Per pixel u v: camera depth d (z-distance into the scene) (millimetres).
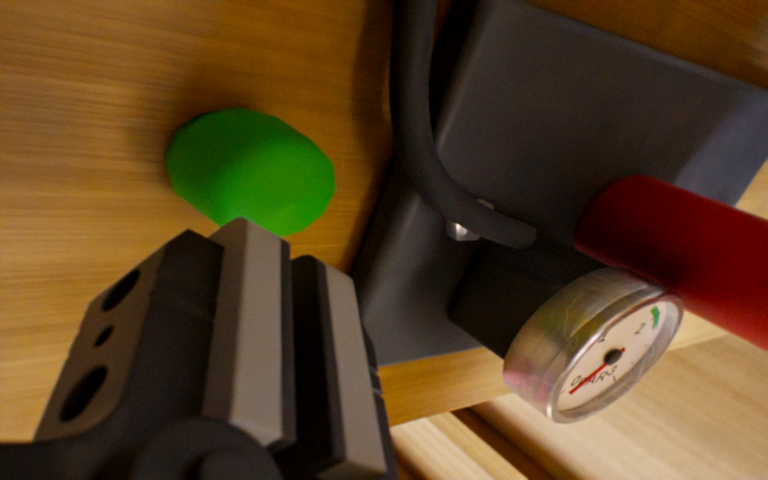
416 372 211
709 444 640
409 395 217
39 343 122
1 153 99
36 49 93
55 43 94
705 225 168
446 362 219
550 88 148
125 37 99
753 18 203
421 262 158
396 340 172
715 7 187
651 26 175
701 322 362
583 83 154
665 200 178
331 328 70
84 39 96
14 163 101
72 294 120
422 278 162
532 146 156
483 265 165
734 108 206
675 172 209
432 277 164
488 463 812
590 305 143
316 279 77
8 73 93
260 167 99
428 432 951
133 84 104
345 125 134
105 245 118
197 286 65
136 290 62
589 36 145
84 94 101
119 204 115
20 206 105
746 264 157
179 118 112
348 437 58
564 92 151
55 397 57
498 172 155
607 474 728
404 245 150
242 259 68
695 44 193
